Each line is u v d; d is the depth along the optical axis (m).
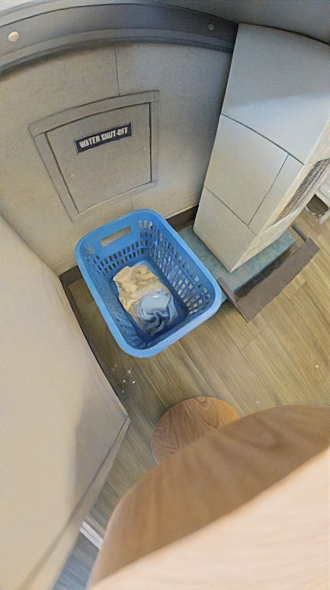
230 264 0.711
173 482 0.120
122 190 0.525
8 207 0.348
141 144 0.423
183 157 0.544
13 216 0.376
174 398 0.594
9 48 0.088
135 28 0.148
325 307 0.734
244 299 0.591
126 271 0.728
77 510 0.096
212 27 0.169
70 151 0.337
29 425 0.142
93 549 0.259
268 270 0.810
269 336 0.684
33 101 0.204
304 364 0.628
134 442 0.523
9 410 0.130
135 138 0.398
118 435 0.334
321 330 0.687
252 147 0.358
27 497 0.069
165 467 0.155
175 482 0.119
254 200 0.452
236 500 0.067
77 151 0.347
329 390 0.567
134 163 0.465
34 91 0.189
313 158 0.269
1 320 0.205
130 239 0.670
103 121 0.318
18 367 0.189
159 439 0.470
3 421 0.113
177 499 0.093
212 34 0.188
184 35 0.183
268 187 0.389
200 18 0.146
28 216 0.406
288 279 0.626
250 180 0.425
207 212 0.668
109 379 0.557
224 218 0.604
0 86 0.141
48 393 0.218
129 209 0.619
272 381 0.608
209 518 0.060
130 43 0.179
